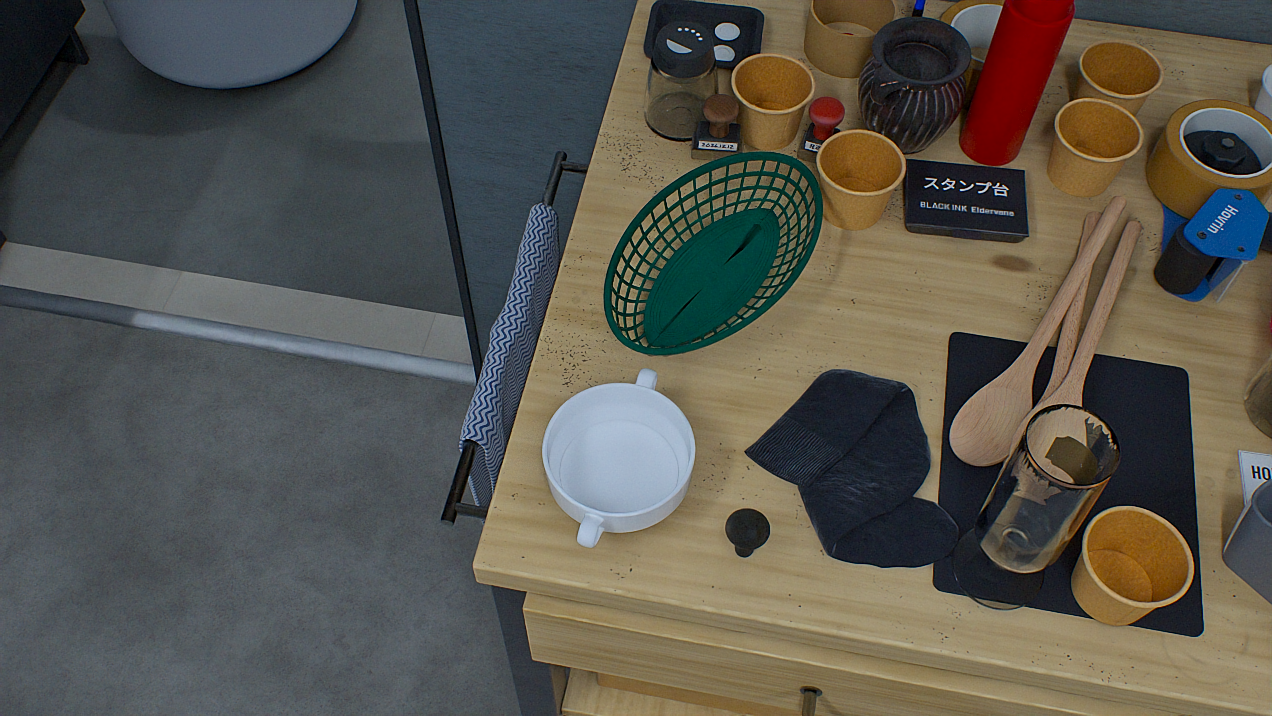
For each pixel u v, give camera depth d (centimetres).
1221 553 88.8
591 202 106.5
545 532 89.2
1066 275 102.7
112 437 194.2
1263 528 83.1
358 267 213.3
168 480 190.1
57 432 194.6
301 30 229.7
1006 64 100.0
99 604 178.8
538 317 117.9
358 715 170.2
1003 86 101.7
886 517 89.4
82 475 190.4
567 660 100.3
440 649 175.6
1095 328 96.4
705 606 86.2
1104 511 83.8
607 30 133.4
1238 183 101.4
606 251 103.6
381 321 207.1
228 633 176.6
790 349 98.3
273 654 174.9
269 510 187.4
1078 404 92.3
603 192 107.2
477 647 175.8
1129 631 85.5
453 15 135.9
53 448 193.0
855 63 113.8
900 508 89.8
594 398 91.1
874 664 90.6
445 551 184.0
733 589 86.9
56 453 192.5
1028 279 102.4
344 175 225.0
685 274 101.7
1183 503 90.7
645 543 88.8
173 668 173.6
